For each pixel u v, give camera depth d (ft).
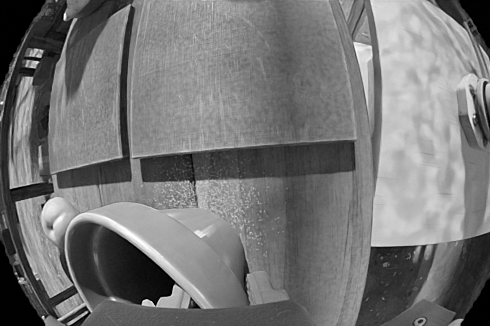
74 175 0.844
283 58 0.582
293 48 0.574
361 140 0.609
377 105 1.193
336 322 0.658
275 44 0.582
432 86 0.997
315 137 0.584
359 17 1.615
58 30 2.842
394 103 1.075
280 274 0.683
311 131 0.584
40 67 2.814
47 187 3.246
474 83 0.756
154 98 0.663
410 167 1.081
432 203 1.056
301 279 0.671
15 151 5.605
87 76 0.729
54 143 0.811
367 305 3.020
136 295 0.540
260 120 0.607
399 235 1.116
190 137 0.647
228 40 0.606
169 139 0.661
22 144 5.121
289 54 0.578
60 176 0.880
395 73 1.053
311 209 0.651
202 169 0.703
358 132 0.609
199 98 0.634
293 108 0.589
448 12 1.871
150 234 0.312
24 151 5.037
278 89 0.592
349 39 0.586
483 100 0.616
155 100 0.662
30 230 5.550
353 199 0.625
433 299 2.684
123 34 0.682
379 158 1.122
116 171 0.775
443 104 0.988
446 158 1.014
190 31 0.625
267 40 0.585
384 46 1.048
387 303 2.938
